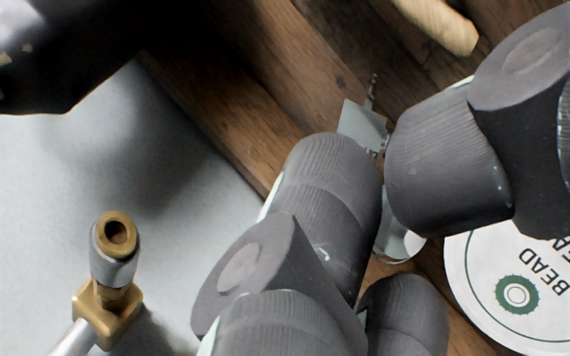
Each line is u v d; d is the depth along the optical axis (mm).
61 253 350
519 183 87
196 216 406
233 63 437
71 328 312
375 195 87
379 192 89
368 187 85
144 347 359
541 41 82
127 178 388
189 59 417
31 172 355
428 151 95
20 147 356
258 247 72
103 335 313
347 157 84
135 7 318
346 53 387
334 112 426
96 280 283
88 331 313
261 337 58
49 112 308
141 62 409
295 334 59
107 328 311
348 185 82
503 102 80
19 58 272
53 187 360
